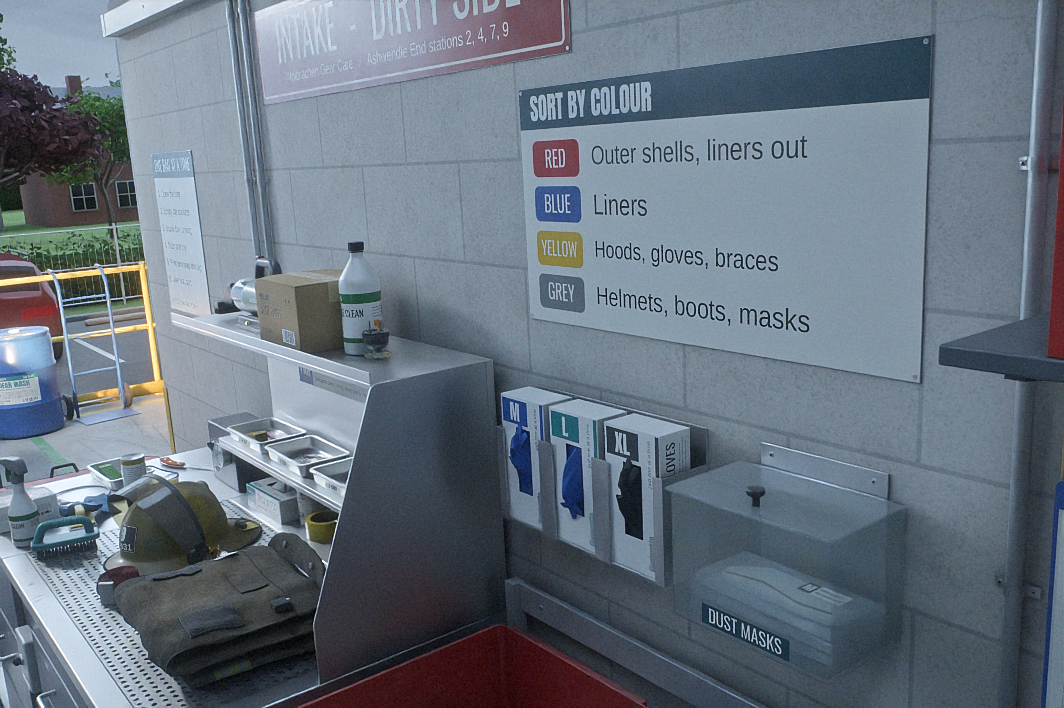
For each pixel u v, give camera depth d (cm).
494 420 194.4
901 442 125.4
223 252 306.7
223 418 297.1
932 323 119.1
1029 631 116.0
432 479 187.1
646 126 151.2
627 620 176.7
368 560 180.7
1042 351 83.2
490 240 190.2
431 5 191.8
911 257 119.5
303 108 244.8
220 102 287.3
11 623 262.0
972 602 121.3
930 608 126.2
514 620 196.1
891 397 125.4
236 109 278.7
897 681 132.3
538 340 183.4
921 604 127.2
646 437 149.5
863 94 120.8
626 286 161.1
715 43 138.1
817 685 143.7
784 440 140.6
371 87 216.3
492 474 196.1
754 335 141.3
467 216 195.1
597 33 156.6
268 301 216.6
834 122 124.7
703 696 157.3
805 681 145.4
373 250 228.6
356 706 176.2
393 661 187.3
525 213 179.4
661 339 156.7
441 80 194.1
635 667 170.0
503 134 181.0
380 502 180.6
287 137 255.1
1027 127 106.2
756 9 131.6
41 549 241.8
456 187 196.4
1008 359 83.3
